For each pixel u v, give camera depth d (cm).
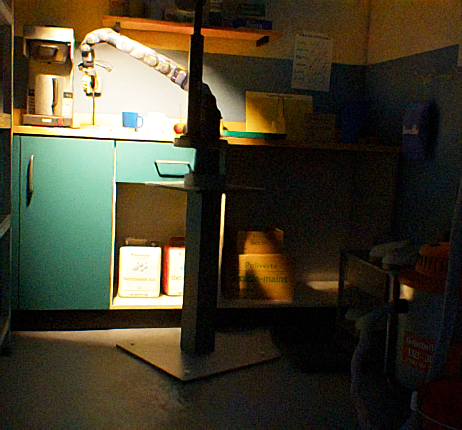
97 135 264.6
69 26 303.7
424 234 276.2
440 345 171.0
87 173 266.4
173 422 194.5
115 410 200.7
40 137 260.4
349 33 335.2
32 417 193.1
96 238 270.8
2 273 239.6
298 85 332.5
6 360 238.7
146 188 320.6
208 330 252.9
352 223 346.3
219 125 244.3
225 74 323.3
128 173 270.2
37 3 299.2
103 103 311.7
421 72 282.2
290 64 330.2
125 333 277.6
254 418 200.2
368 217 326.8
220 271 287.3
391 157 303.6
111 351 254.1
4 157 234.4
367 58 337.6
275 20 325.5
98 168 267.2
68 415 195.6
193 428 191.2
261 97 327.6
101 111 312.0
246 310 295.7
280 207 337.8
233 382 228.5
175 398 212.1
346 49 335.9
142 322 285.3
